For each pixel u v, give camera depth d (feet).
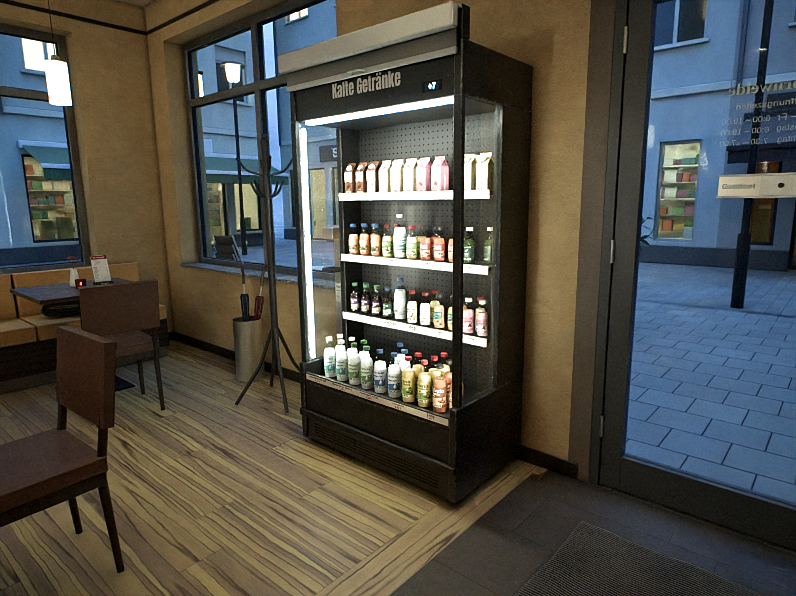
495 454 8.082
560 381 8.106
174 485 8.086
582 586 5.870
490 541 6.685
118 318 10.120
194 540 6.762
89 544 6.703
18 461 5.797
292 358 11.524
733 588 5.801
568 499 7.606
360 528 6.977
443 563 6.288
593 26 7.044
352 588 5.896
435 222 8.763
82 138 14.321
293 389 12.183
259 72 12.880
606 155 7.172
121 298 10.069
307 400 9.345
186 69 14.988
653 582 5.920
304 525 7.055
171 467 8.638
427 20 6.338
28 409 11.146
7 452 6.011
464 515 7.243
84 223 14.938
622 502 7.517
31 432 10.020
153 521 7.176
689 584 5.876
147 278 15.939
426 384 7.936
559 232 7.773
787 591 5.789
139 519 7.224
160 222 16.053
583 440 7.994
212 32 13.876
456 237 6.758
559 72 7.434
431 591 5.839
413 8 8.917
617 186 7.201
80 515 7.330
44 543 6.732
